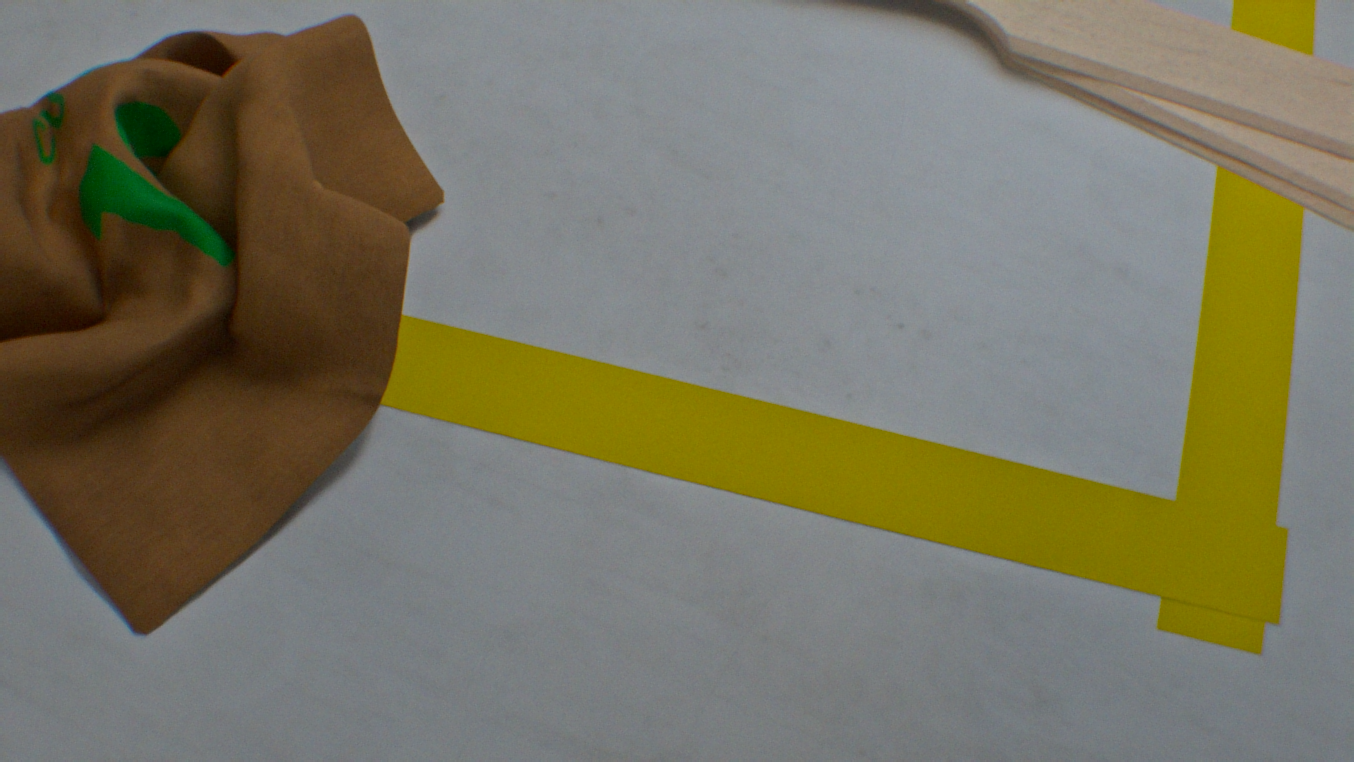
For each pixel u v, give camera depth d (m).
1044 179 0.599
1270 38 0.638
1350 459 0.542
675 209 0.589
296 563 0.519
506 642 0.506
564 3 0.639
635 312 0.567
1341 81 0.612
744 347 0.561
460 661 0.503
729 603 0.514
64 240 0.542
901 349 0.561
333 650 0.504
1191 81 0.608
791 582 0.518
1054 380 0.556
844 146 0.605
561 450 0.540
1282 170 0.596
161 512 0.518
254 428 0.533
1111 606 0.514
